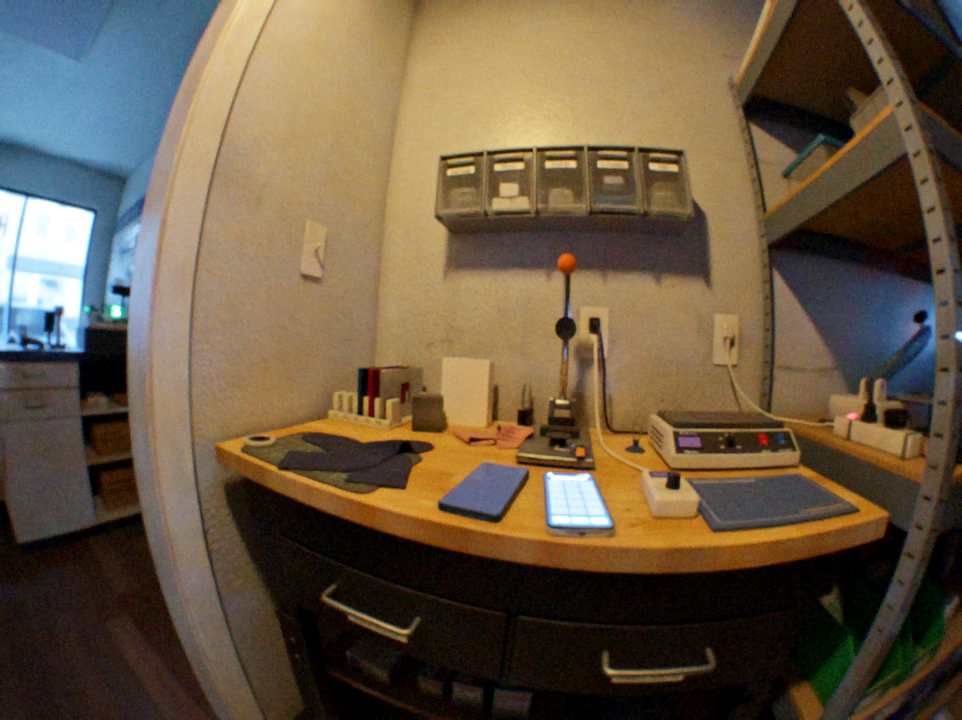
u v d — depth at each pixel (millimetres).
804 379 648
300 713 531
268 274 598
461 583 361
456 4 970
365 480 416
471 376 809
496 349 901
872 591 246
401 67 987
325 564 417
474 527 331
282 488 408
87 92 822
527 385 875
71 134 1043
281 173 594
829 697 162
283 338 649
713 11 691
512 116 901
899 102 133
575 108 847
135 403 371
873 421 312
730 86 687
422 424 722
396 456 527
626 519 339
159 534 358
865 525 188
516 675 333
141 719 261
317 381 758
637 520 334
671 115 765
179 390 401
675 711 371
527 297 880
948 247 111
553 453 542
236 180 489
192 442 431
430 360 953
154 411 354
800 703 205
